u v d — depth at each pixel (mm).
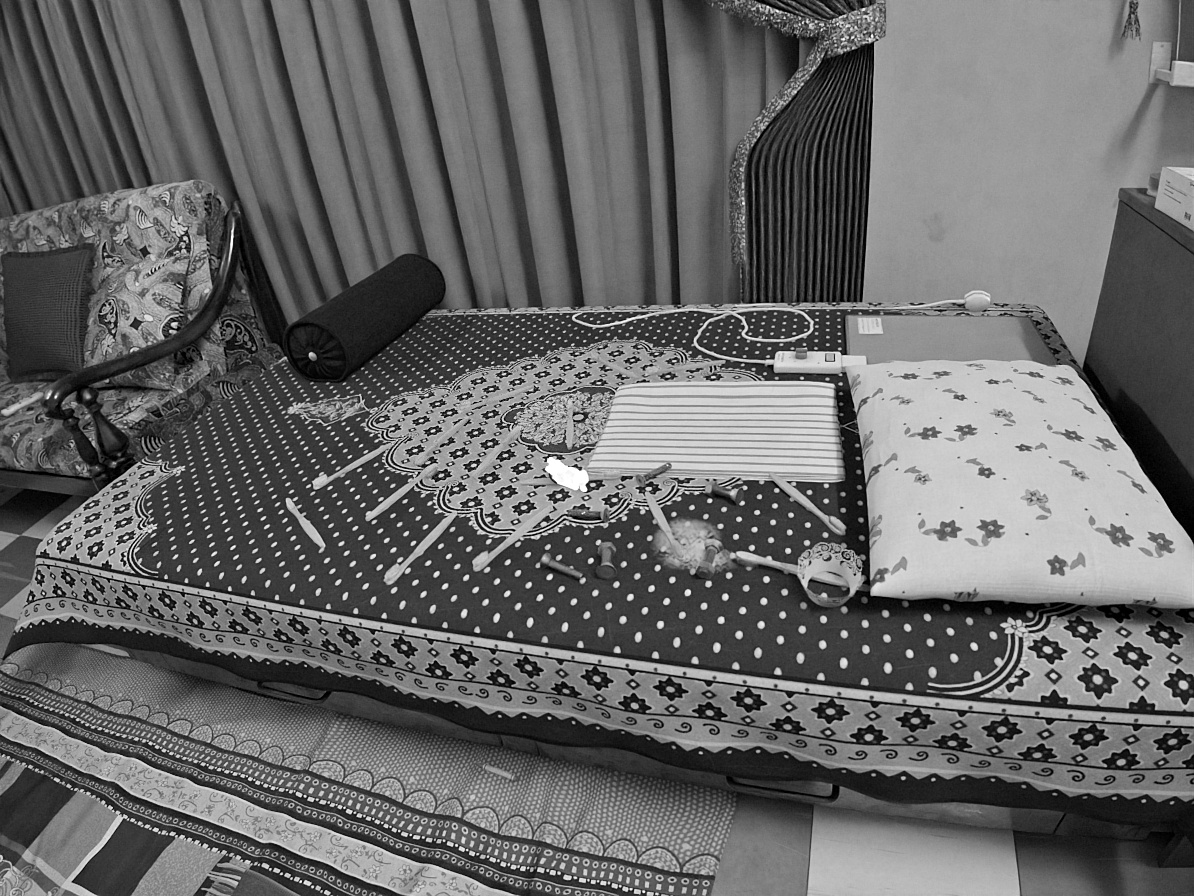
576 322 1788
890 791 822
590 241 1873
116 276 1954
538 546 1025
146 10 1868
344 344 1589
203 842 1094
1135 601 714
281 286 2271
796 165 1577
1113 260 1199
